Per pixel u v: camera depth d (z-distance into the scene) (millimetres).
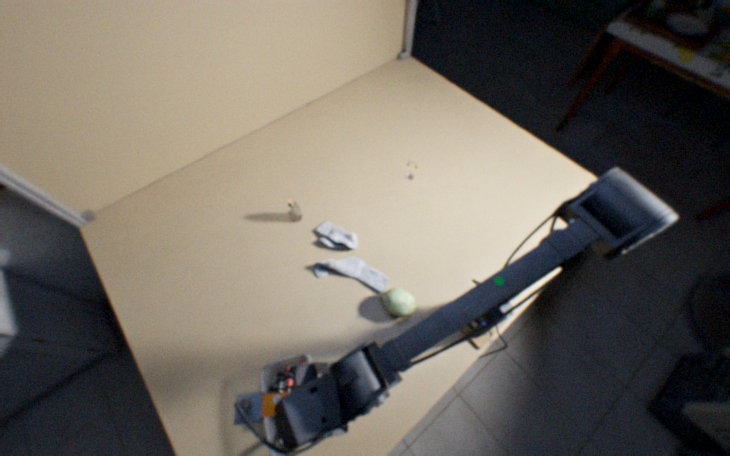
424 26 3041
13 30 647
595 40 1776
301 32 1065
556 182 1094
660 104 2473
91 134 864
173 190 1070
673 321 1618
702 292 1600
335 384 402
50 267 1319
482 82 2605
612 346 1553
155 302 874
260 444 710
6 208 1070
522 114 2408
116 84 824
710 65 1475
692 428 1249
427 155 1156
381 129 1224
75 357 1357
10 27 641
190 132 1048
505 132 1218
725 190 2045
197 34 868
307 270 924
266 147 1173
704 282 1649
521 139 1199
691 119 2387
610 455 1330
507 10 3200
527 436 1363
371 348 384
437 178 1101
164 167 1073
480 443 1349
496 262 939
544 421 1391
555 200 1055
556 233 369
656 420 1395
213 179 1095
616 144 2251
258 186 1080
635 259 1792
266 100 1157
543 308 1648
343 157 1149
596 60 2016
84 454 1325
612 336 1577
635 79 2633
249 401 401
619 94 2533
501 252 956
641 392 1451
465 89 2558
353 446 708
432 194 1066
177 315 856
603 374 1488
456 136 1206
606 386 1463
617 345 1555
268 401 413
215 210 1030
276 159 1143
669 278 1735
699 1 1765
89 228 993
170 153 1053
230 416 737
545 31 3003
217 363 795
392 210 1032
